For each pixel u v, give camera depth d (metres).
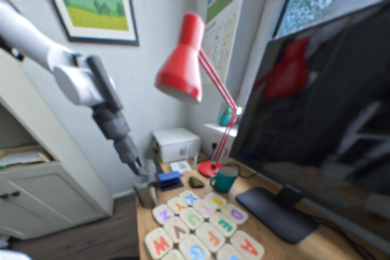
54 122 0.742
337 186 0.230
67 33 0.580
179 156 0.860
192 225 0.330
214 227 0.322
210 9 0.568
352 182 0.211
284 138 0.285
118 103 0.269
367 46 0.164
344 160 0.212
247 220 0.355
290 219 0.339
